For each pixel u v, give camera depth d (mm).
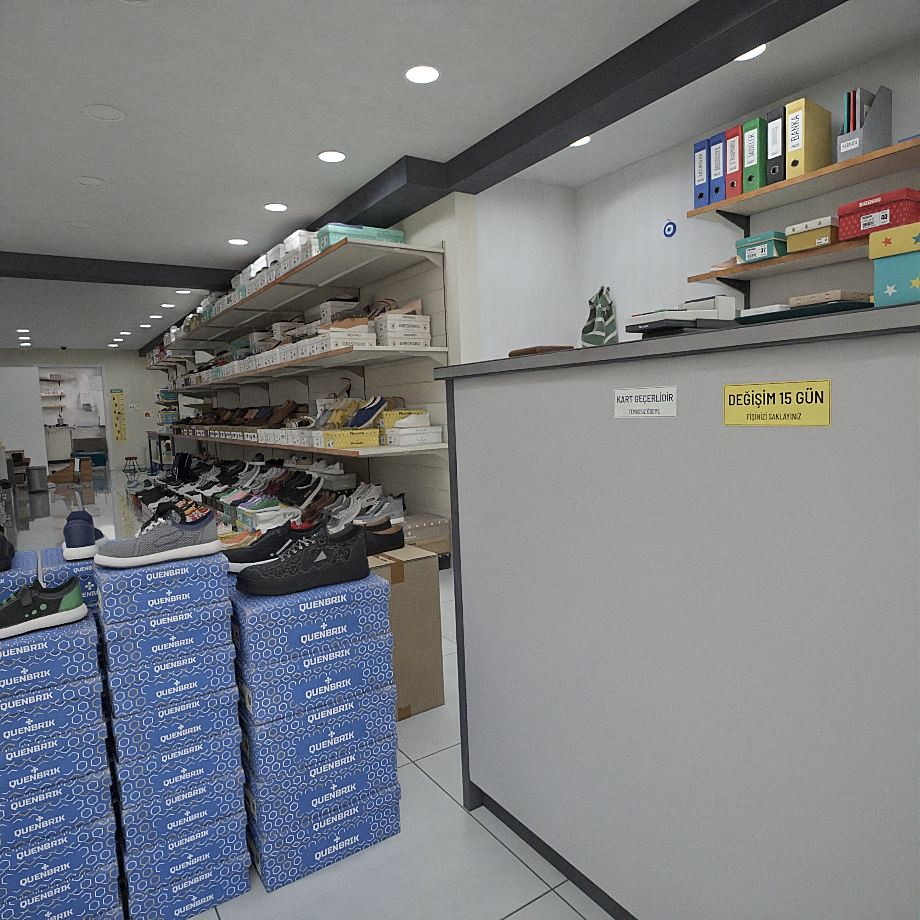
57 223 4453
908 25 2442
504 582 1401
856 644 791
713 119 3207
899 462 735
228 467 6411
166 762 1253
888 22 2417
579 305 4226
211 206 4226
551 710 1300
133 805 1228
